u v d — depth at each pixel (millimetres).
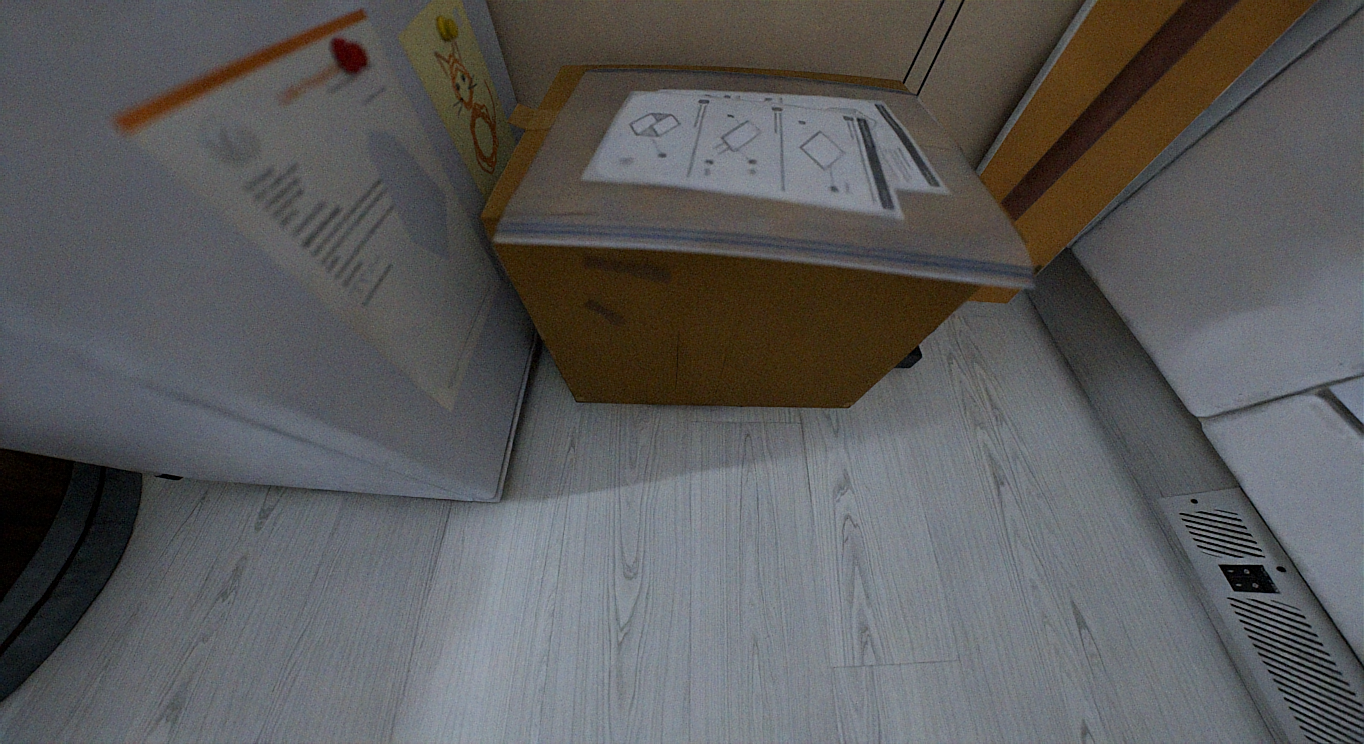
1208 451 456
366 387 259
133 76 124
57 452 353
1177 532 484
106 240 121
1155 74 301
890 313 376
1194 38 273
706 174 308
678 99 386
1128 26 352
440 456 355
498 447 487
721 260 319
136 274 130
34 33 99
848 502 538
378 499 528
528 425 596
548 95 397
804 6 398
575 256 317
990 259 298
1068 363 672
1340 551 319
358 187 241
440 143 328
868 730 396
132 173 127
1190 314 452
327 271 221
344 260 234
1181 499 482
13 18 95
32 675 391
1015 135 463
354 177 236
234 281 167
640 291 360
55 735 363
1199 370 442
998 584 475
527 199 290
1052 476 554
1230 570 423
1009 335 705
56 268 109
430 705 403
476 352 424
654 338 433
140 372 141
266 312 184
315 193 208
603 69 434
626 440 586
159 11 129
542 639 445
